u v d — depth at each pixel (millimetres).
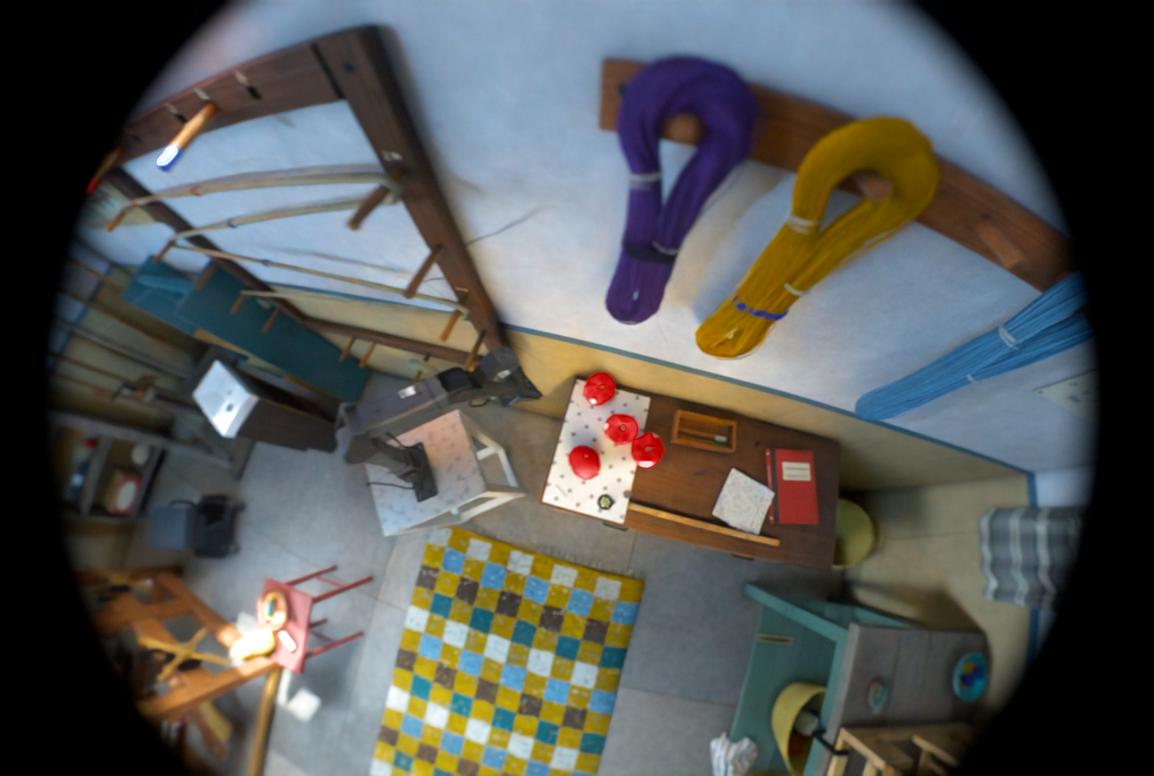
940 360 353
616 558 1486
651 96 198
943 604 821
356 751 1153
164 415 1723
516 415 1739
